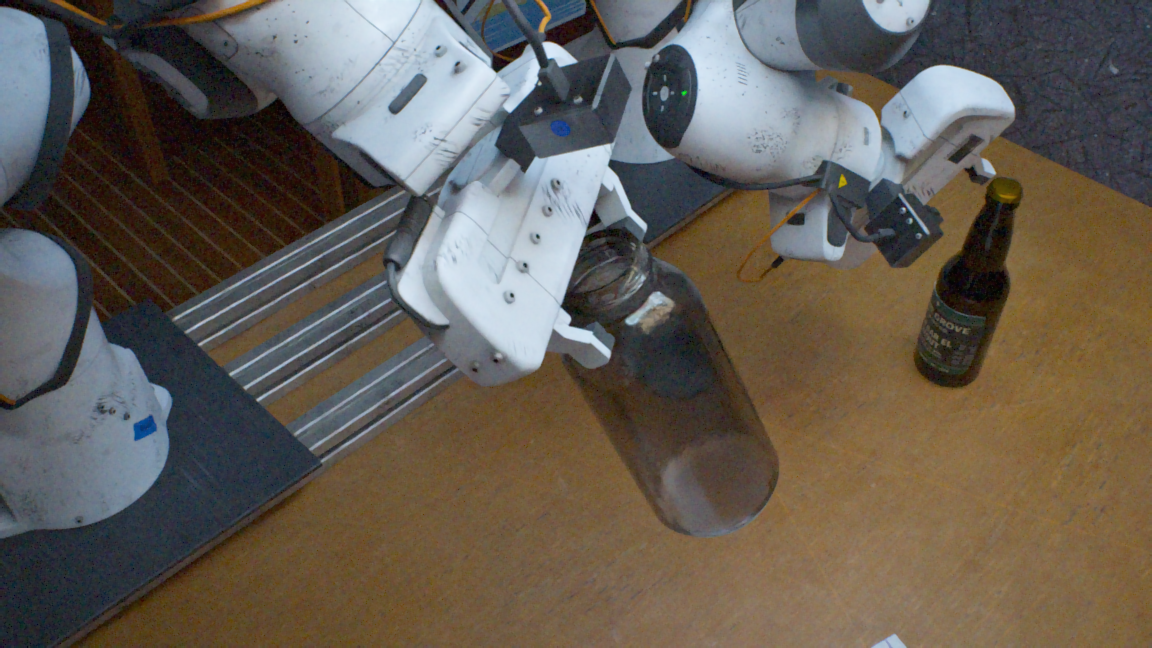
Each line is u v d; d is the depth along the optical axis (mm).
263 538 985
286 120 2830
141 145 2554
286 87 517
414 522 998
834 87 1439
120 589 894
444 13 539
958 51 1404
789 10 754
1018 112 1387
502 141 549
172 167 2687
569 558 974
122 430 929
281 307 1185
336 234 1224
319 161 1917
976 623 933
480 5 1826
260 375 1067
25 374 832
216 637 917
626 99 538
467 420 1083
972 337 1063
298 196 2614
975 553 982
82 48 2540
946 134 877
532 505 1013
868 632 926
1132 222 1305
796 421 1086
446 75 491
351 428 1032
